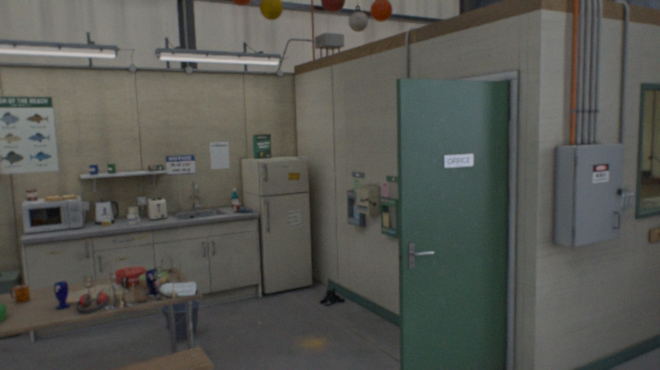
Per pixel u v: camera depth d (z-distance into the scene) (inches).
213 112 211.05
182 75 203.47
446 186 113.84
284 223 204.53
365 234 184.44
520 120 118.59
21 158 178.39
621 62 127.45
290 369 141.29
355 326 170.91
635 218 136.59
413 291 112.17
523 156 118.67
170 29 208.46
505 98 119.81
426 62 146.67
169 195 205.08
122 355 153.51
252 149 221.00
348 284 198.84
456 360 120.13
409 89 106.73
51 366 147.47
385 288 175.57
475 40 129.09
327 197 208.69
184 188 207.84
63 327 171.55
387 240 172.06
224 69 221.35
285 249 205.79
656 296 145.74
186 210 209.05
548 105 115.10
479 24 127.46
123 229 174.47
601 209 118.84
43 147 181.44
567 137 119.46
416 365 114.51
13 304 117.01
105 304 115.13
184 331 162.46
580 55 116.67
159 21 205.88
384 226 168.26
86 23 192.78
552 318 122.68
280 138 227.15
